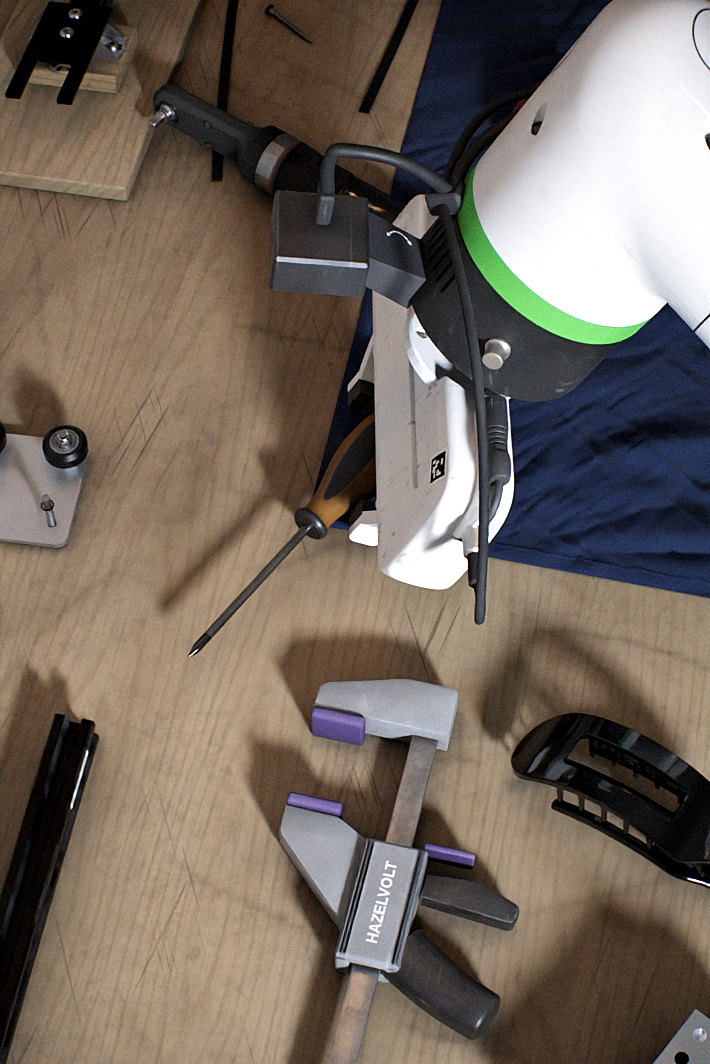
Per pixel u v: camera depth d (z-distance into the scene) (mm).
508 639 917
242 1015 813
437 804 870
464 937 833
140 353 1015
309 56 1144
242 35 1156
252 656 913
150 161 1095
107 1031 808
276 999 817
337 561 942
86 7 1100
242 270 1047
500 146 774
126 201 1077
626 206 721
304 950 830
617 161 713
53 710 897
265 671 909
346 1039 791
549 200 743
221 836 861
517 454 976
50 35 1087
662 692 901
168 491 966
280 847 858
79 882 848
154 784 876
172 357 1014
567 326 783
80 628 922
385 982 818
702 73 699
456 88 1126
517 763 859
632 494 962
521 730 890
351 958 803
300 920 838
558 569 938
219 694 902
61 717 873
